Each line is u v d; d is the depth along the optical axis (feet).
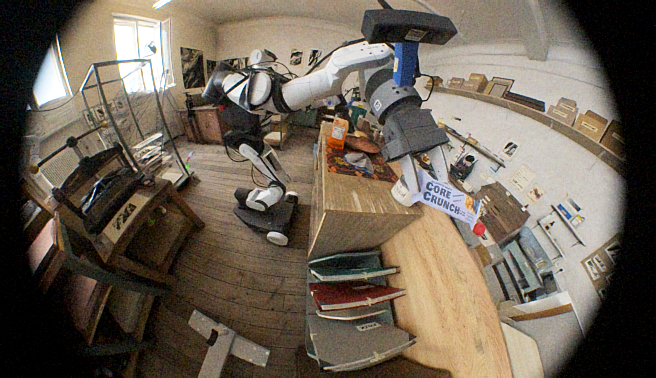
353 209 1.276
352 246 2.195
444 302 0.731
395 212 1.355
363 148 2.792
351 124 2.335
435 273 1.047
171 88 4.539
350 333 1.099
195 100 5.082
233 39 6.658
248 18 5.072
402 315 1.208
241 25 5.674
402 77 0.371
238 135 1.877
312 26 6.977
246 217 3.239
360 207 1.318
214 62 7.728
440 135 0.409
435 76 5.888
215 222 3.257
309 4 4.130
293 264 3.004
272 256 3.036
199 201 3.607
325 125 5.150
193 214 2.547
